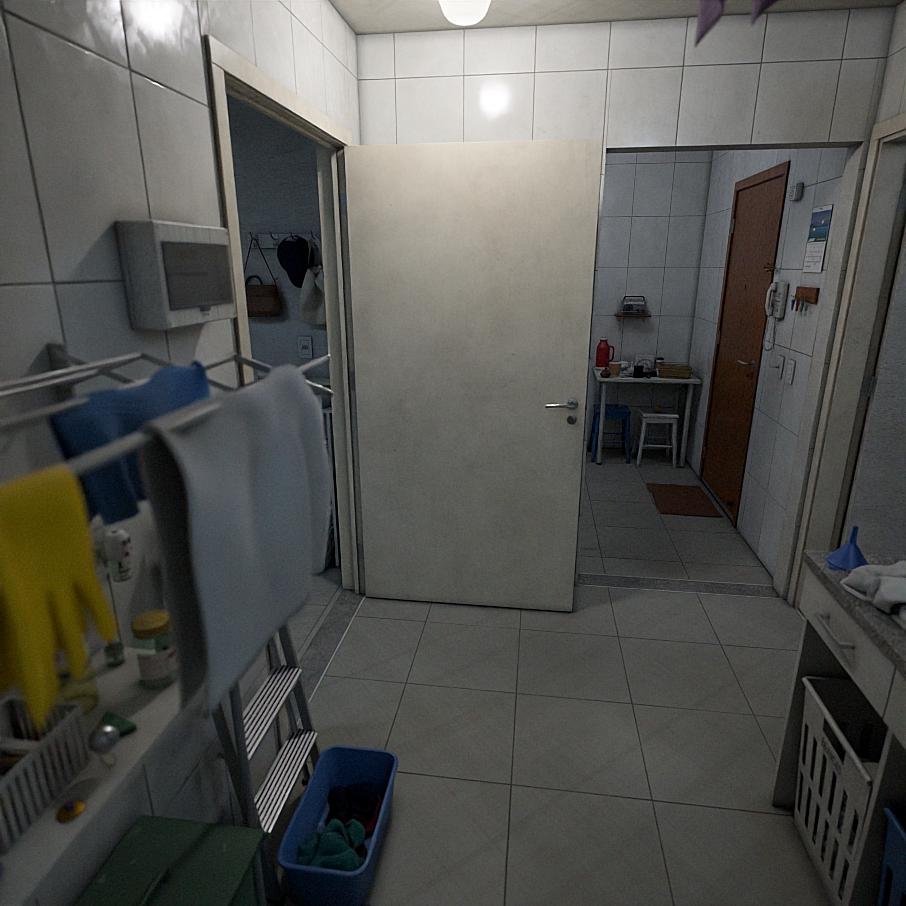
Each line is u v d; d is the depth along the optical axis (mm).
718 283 4535
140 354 997
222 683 617
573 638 2782
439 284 2609
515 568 2951
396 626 2876
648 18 2454
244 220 3221
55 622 439
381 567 3053
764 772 2049
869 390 2684
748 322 3855
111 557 1136
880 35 2375
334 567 3435
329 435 3190
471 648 2710
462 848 1784
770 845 1792
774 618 2936
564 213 2459
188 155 1425
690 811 1904
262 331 3386
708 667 2581
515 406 2718
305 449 838
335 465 3008
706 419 4664
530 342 2627
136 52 1231
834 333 2709
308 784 1809
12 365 969
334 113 2395
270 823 1601
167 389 792
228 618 615
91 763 920
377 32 2600
